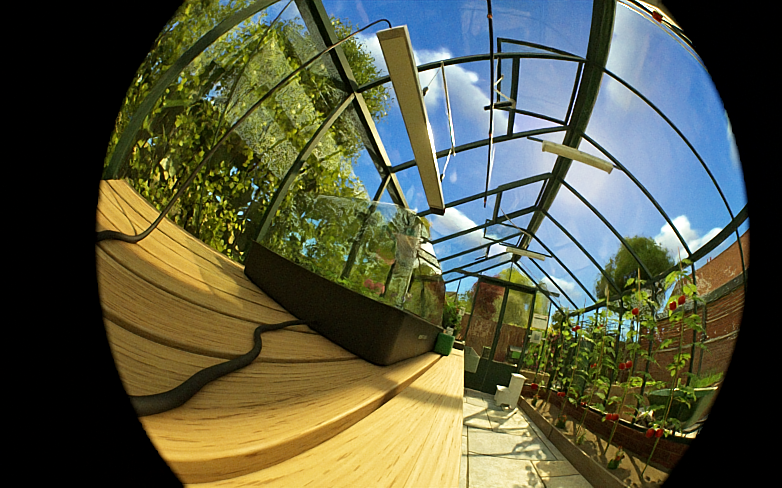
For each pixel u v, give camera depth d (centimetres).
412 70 47.8
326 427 7.3
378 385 16.3
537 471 74.7
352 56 583.0
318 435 6.7
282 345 14.3
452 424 12.2
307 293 27.7
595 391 324.8
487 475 76.7
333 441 6.2
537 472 73.6
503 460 95.4
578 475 54.5
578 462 66.3
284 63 86.6
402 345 27.6
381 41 40.3
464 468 84.7
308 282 28.3
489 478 73.2
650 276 109.6
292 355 13.6
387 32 37.5
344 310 25.5
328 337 24.8
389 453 6.8
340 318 25.3
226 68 69.8
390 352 23.8
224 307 12.6
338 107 74.5
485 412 207.1
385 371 21.8
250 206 119.6
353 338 24.0
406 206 166.1
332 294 26.7
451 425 12.0
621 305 155.4
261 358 10.1
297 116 114.5
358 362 21.1
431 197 105.8
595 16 38.8
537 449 108.7
